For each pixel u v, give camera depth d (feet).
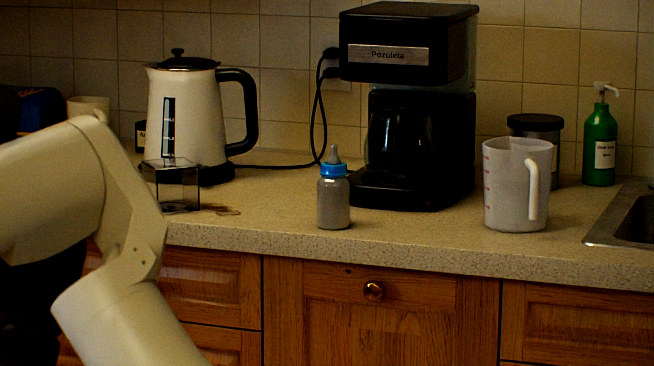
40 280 3.070
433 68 7.745
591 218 7.820
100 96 9.378
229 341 7.902
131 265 2.908
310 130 9.155
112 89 9.972
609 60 8.740
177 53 8.619
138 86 9.896
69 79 10.075
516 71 8.957
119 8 9.825
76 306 2.866
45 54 10.102
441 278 7.395
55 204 2.949
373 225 7.653
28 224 2.918
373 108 8.070
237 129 9.702
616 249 7.182
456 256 7.202
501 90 9.016
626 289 6.931
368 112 8.507
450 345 7.477
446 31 7.737
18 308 3.096
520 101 8.988
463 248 7.199
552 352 7.268
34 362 3.276
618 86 8.753
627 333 7.117
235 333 7.878
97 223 3.098
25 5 10.079
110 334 2.841
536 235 7.456
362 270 7.539
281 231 7.520
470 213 7.925
